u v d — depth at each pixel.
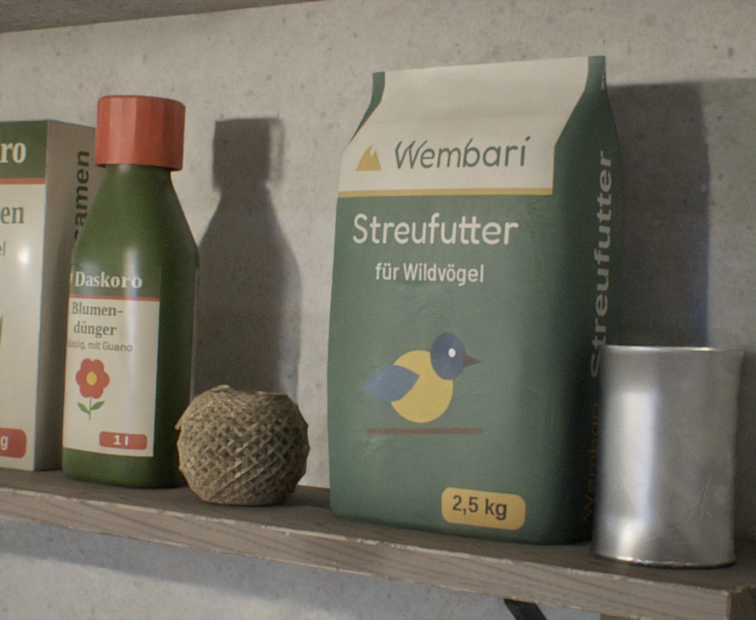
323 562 0.835
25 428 1.083
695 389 0.765
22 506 0.969
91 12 1.152
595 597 0.743
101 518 0.930
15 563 1.230
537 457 0.819
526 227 0.825
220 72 1.125
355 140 0.911
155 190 1.022
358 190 0.892
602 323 0.846
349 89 1.058
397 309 0.869
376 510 0.877
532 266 0.822
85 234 1.036
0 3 1.132
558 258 0.820
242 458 0.920
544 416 0.818
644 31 0.935
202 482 0.931
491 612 0.982
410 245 0.864
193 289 1.023
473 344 0.837
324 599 1.057
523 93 0.872
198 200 1.133
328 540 0.834
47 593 1.208
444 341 0.849
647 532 0.766
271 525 0.858
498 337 0.827
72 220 1.103
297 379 1.076
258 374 1.096
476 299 0.836
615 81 0.945
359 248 0.888
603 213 0.844
